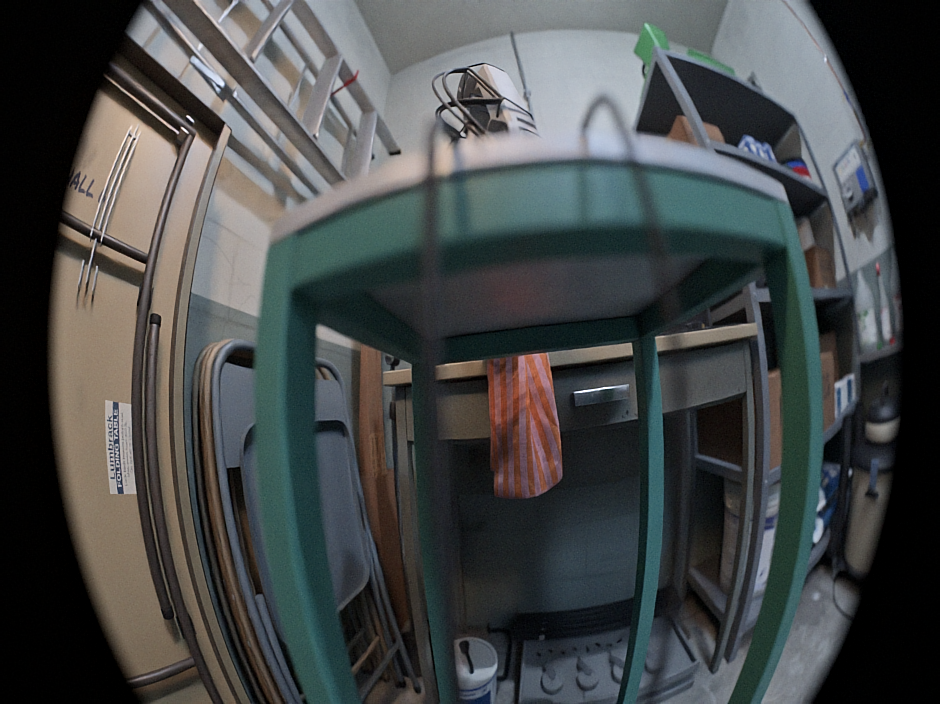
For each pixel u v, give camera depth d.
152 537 0.114
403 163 0.122
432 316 0.077
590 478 0.872
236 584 0.278
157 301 0.197
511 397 0.522
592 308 0.331
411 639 0.779
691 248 0.113
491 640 0.839
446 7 1.064
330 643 0.113
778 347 0.101
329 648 0.111
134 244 0.133
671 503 0.805
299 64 0.634
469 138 0.433
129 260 0.125
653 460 0.336
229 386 0.367
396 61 1.362
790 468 0.080
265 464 0.116
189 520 0.208
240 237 0.519
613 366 0.527
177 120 0.165
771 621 0.056
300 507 0.121
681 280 0.240
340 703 0.098
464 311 0.311
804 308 0.073
